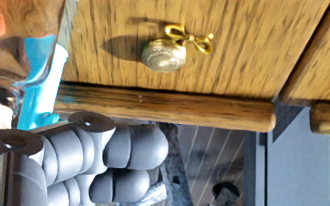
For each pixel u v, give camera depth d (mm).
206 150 2012
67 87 341
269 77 298
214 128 1825
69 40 299
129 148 128
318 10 239
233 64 292
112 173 142
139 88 336
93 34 289
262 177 1343
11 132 116
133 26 276
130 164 130
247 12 249
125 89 336
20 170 100
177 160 1697
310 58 275
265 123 312
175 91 331
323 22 251
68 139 119
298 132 1089
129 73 321
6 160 103
